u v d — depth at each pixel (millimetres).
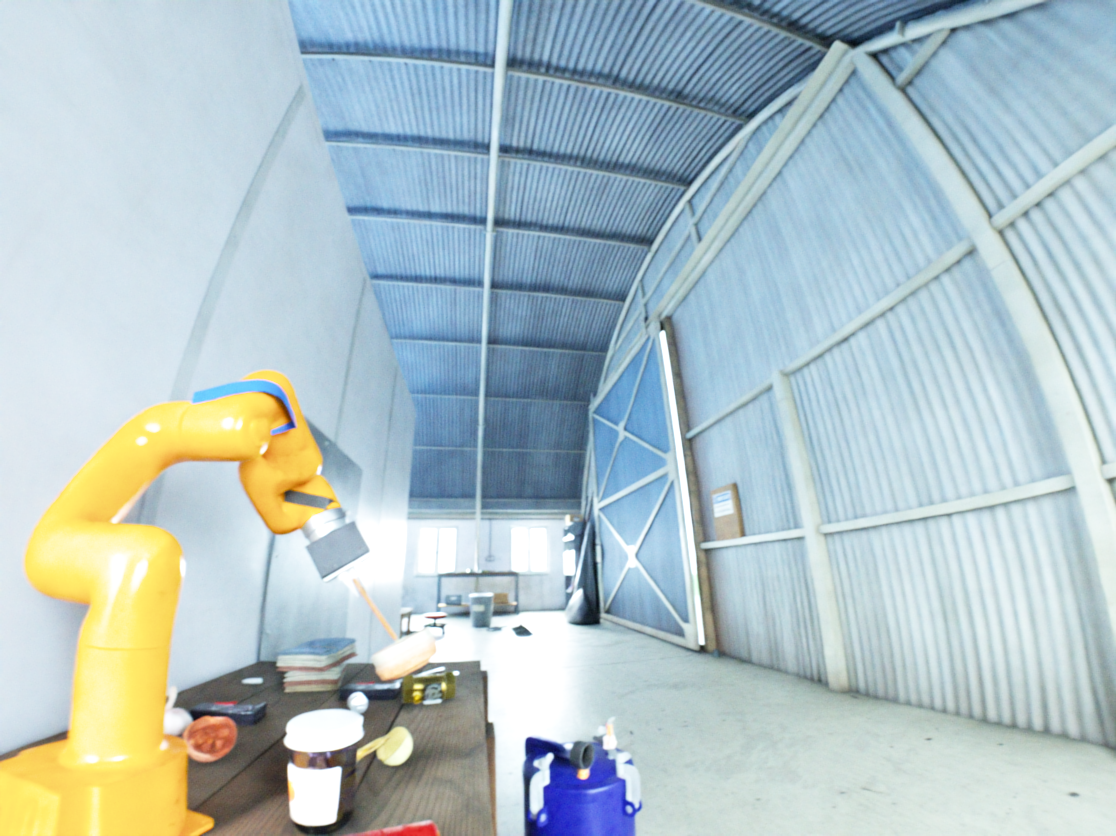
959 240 1776
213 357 879
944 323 1891
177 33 570
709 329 4283
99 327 550
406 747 471
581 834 825
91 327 533
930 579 1920
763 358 3407
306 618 1425
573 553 7926
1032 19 1200
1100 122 1063
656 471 5056
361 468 2171
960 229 1767
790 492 3057
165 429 431
